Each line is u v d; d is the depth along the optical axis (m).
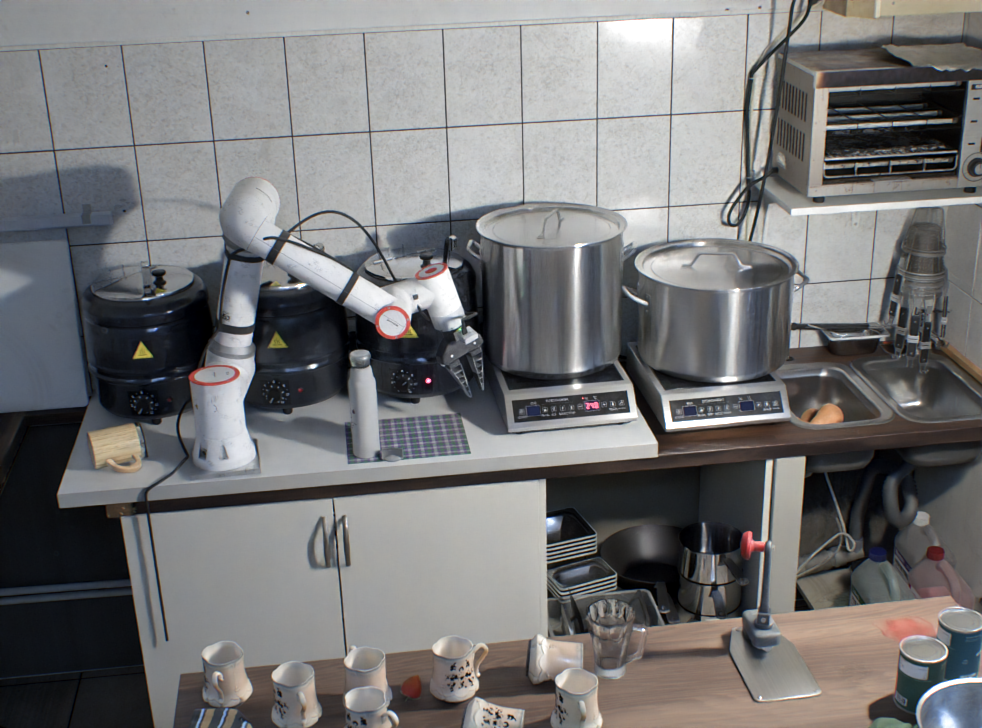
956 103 3.378
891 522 3.740
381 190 3.512
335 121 3.425
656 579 3.887
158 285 3.291
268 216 2.989
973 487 3.679
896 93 3.309
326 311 3.325
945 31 3.553
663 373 3.451
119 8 3.250
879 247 3.773
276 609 3.272
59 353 3.503
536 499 3.248
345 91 3.399
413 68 3.400
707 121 3.561
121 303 3.225
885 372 3.761
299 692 2.165
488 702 2.275
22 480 3.693
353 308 3.007
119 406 3.327
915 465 3.694
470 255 3.616
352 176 3.487
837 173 3.432
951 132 3.417
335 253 3.562
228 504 3.142
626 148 3.559
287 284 3.281
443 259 3.347
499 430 3.312
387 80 3.403
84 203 3.418
